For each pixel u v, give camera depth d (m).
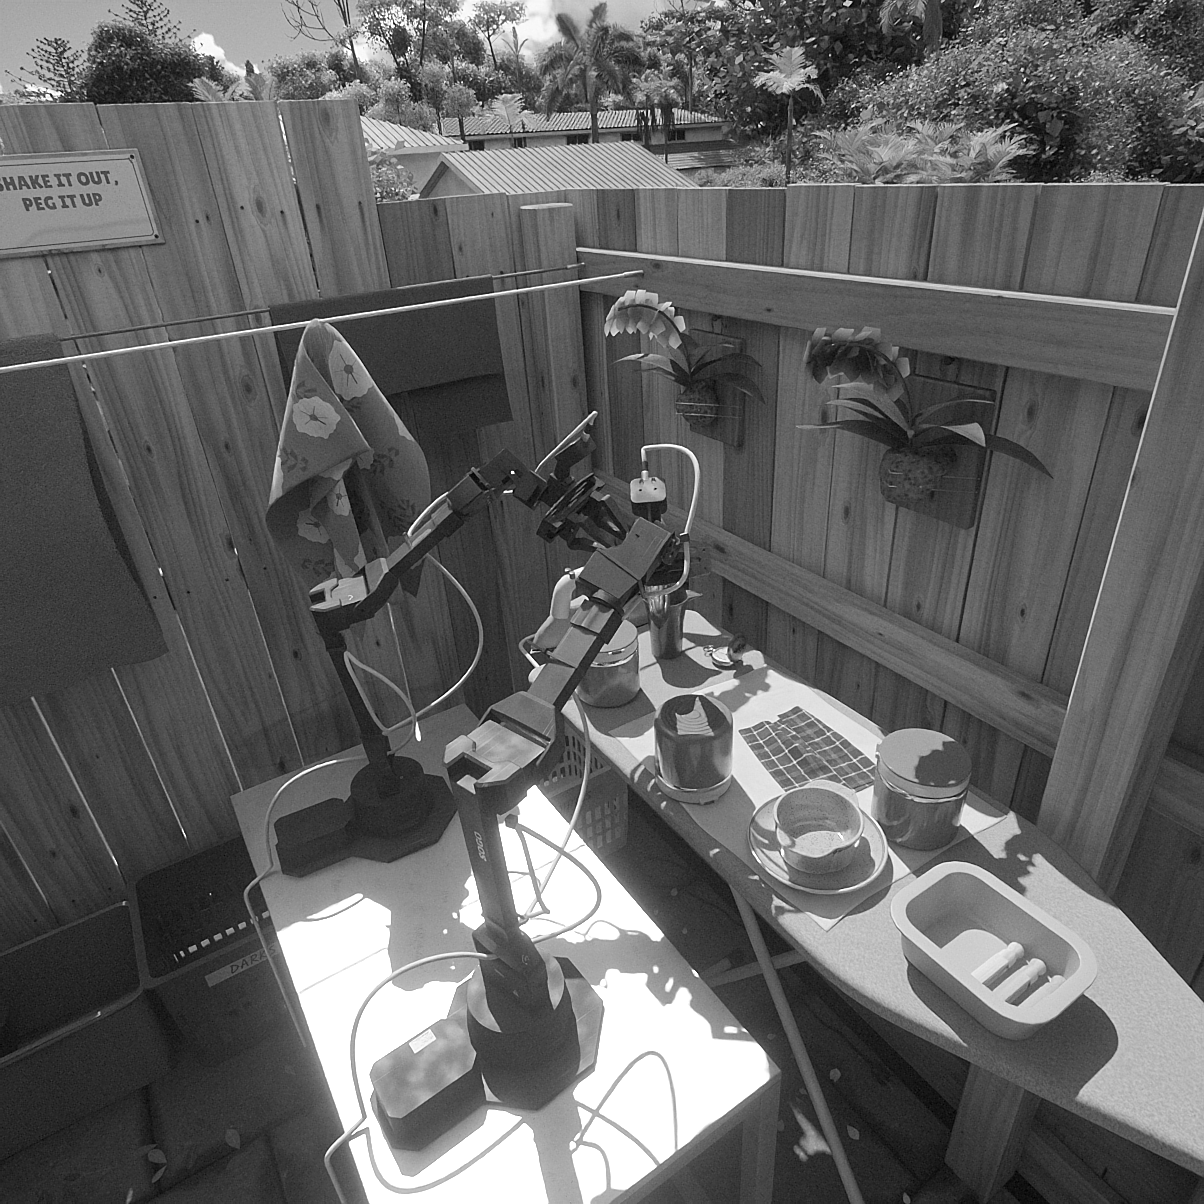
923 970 0.871
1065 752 1.011
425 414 1.688
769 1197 1.129
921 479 1.115
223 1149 1.603
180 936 1.920
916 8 38.686
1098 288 0.929
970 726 1.289
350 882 1.288
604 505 1.191
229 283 1.501
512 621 2.157
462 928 1.198
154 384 1.500
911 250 1.115
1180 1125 0.732
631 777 1.190
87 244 1.362
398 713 2.075
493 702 2.231
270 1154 1.591
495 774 0.819
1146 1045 0.797
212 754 1.843
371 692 2.007
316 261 1.567
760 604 1.654
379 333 1.555
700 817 1.102
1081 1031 0.813
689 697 1.151
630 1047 1.024
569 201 1.785
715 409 1.507
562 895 1.240
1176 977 0.858
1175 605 0.845
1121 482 0.975
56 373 1.300
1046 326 0.955
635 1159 0.910
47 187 1.306
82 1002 1.846
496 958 0.973
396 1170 0.915
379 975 1.136
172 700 1.745
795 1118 1.589
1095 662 0.940
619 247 1.682
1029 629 1.144
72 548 1.398
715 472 1.644
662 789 1.144
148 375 1.489
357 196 1.562
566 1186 0.890
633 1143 0.924
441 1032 0.999
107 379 1.457
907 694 1.384
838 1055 1.693
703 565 1.062
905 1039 1.648
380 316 1.545
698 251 1.481
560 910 1.216
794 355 1.361
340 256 1.587
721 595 1.763
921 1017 0.838
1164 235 0.858
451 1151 0.929
